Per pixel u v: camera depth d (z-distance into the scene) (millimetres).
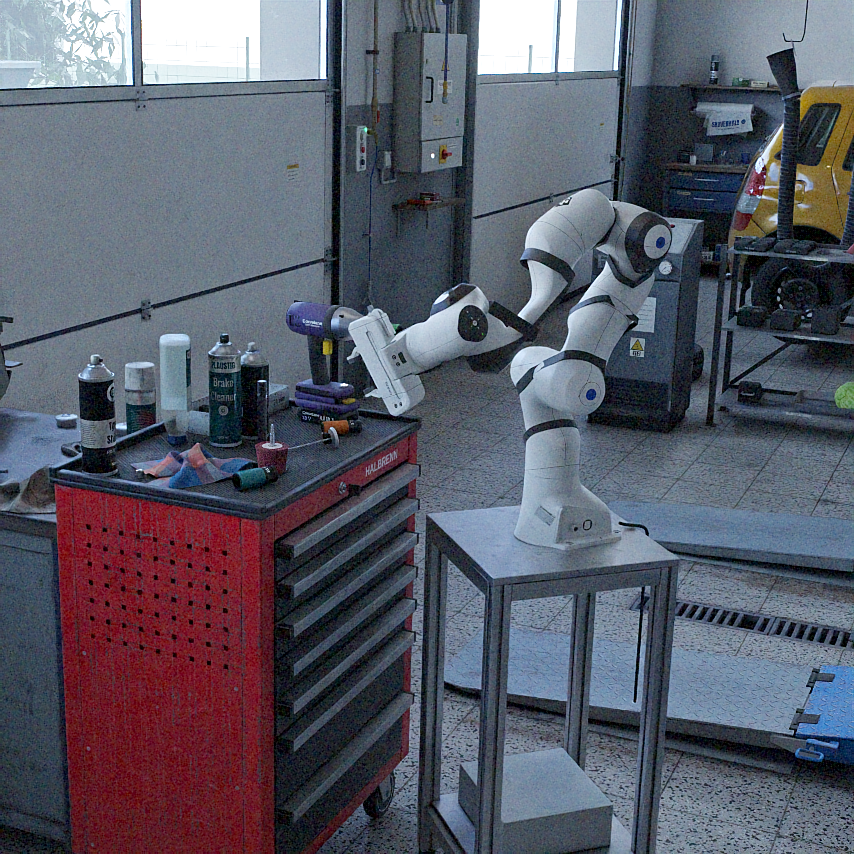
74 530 2701
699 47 11538
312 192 6395
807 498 5884
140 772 2780
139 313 5270
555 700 3897
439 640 3074
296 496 2622
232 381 2866
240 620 2591
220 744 2681
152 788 2777
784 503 5811
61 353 4865
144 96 5105
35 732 3007
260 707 2620
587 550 2834
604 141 10528
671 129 11788
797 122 7005
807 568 5081
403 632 3195
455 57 7440
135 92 5058
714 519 5409
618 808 3454
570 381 2709
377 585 3040
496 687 2749
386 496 2943
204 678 2658
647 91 11687
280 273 6229
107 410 2660
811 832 3371
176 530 2602
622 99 10766
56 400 4874
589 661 3222
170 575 2633
